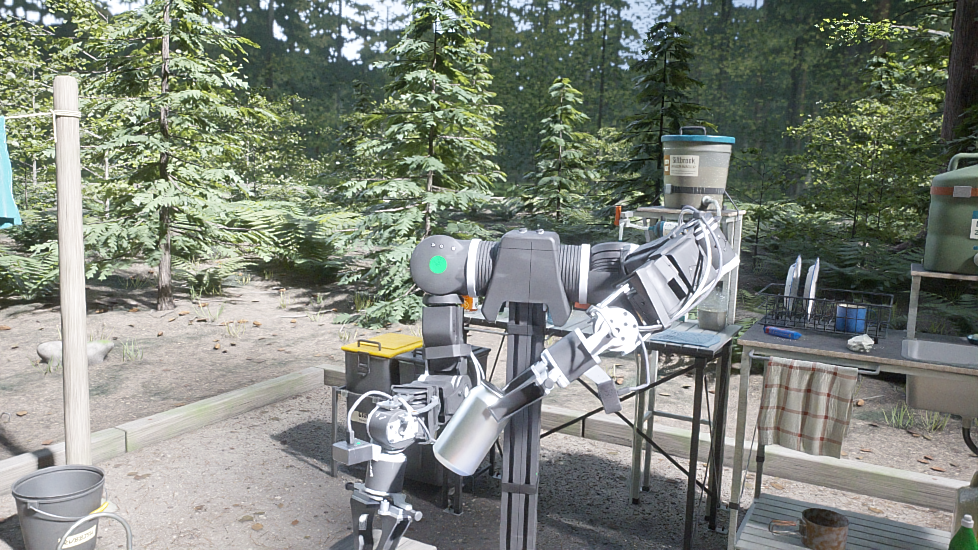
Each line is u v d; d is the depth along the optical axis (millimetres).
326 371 4796
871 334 2493
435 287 1344
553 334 2783
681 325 2901
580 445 3904
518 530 1398
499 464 3614
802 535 2538
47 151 5908
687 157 2893
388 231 6604
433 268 1344
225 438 3822
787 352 2385
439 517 3043
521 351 1357
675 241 1106
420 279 1349
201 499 3130
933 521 3166
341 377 4744
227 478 3346
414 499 3201
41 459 3232
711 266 1119
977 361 2425
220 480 3323
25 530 2566
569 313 1315
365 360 3284
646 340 2618
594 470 3582
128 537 793
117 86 6241
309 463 3546
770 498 2904
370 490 1137
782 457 3557
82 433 2929
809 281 2594
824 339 2487
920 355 2498
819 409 2298
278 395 4450
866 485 3400
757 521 2708
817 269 2707
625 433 3906
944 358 2467
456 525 2977
